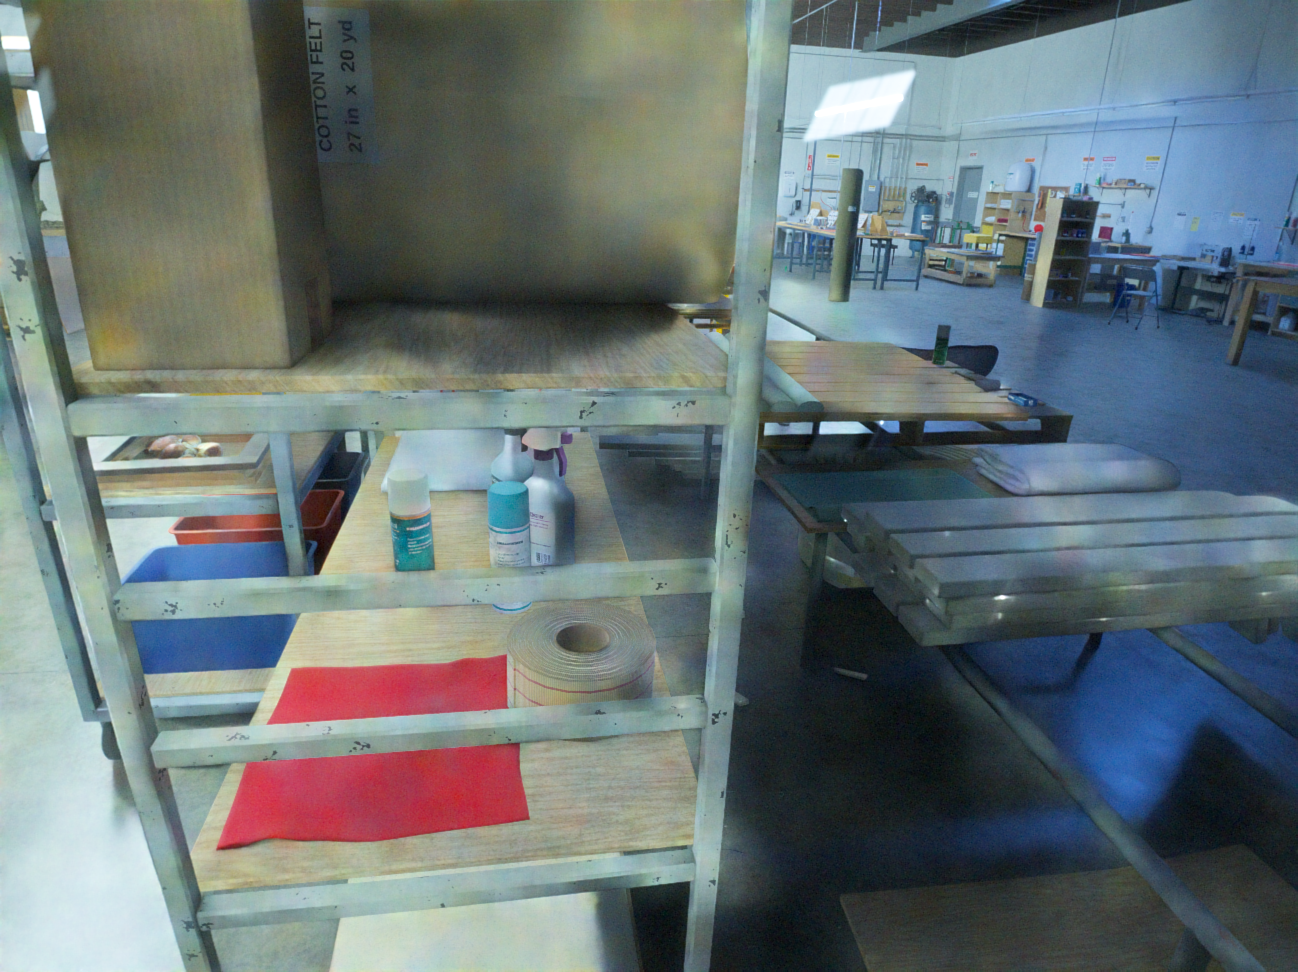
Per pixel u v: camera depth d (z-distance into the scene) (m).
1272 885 1.820
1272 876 1.845
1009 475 2.642
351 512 1.609
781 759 2.257
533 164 0.784
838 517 2.318
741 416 0.644
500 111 0.754
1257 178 10.839
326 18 0.703
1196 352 8.689
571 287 0.925
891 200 19.158
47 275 0.537
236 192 0.567
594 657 0.993
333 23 0.704
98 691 2.061
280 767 0.911
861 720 2.434
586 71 0.755
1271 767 2.267
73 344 7.095
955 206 18.589
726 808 2.071
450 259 0.855
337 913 0.766
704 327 5.407
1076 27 14.205
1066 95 14.637
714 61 0.771
